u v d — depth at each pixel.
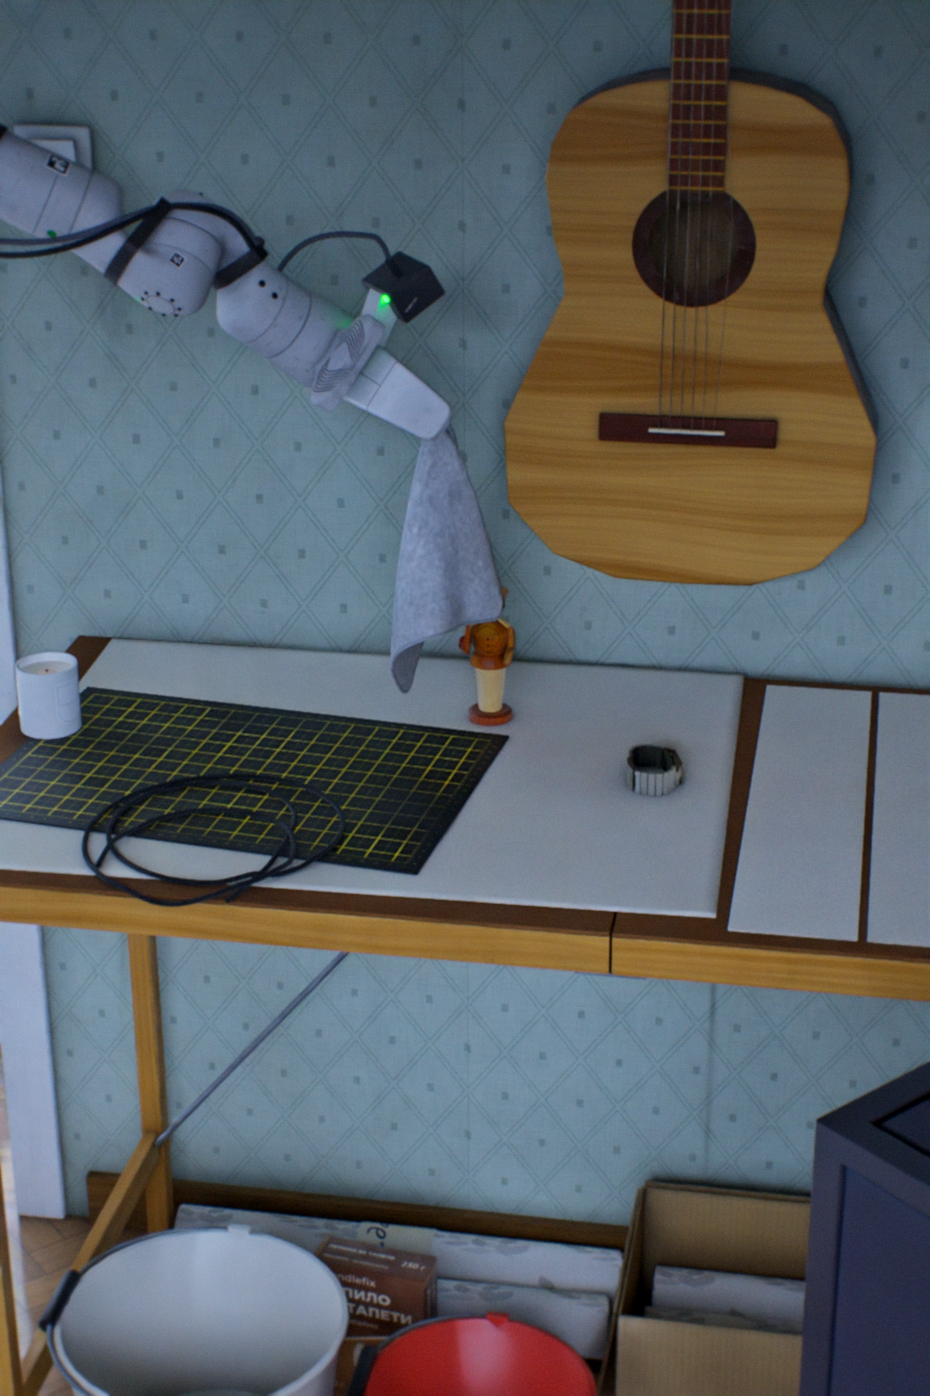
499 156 2.318
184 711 2.369
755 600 2.453
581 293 2.231
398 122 2.322
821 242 2.172
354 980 2.727
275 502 2.507
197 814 2.156
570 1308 2.657
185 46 2.330
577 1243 2.800
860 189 2.268
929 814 2.148
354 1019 2.749
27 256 1.958
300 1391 2.277
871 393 2.345
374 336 2.045
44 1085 2.852
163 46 2.334
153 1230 2.814
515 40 2.270
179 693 2.417
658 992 2.661
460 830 2.128
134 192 2.399
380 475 2.473
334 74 2.315
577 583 2.482
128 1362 2.479
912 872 2.045
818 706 2.373
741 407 2.246
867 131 2.245
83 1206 2.931
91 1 2.330
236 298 2.039
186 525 2.537
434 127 2.318
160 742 2.301
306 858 2.074
